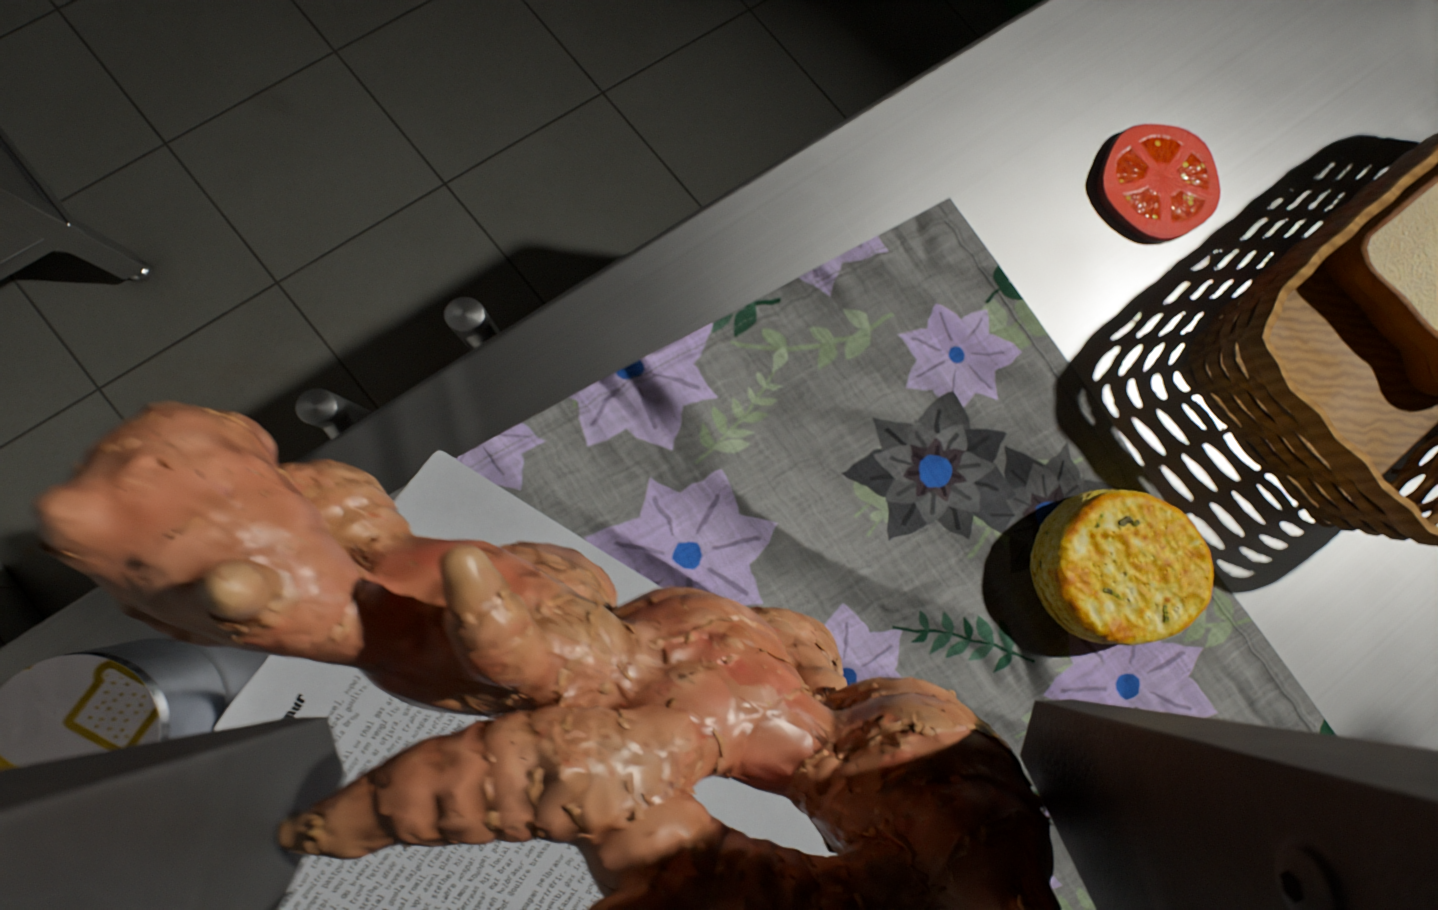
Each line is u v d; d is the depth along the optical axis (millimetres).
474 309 466
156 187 1246
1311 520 401
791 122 1372
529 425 366
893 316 391
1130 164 409
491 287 1280
